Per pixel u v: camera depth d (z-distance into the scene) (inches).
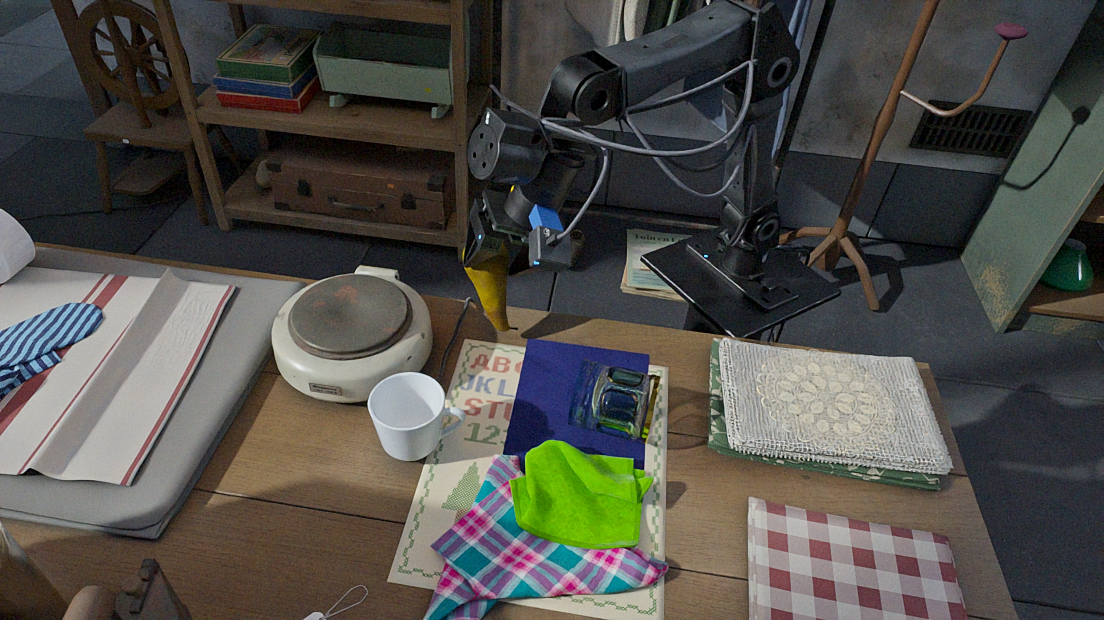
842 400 35.21
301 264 90.52
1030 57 81.42
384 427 30.64
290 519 30.77
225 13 92.70
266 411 35.02
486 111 29.99
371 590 28.61
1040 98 84.20
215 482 31.95
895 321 87.39
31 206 97.13
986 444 73.93
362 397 34.73
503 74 92.36
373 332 34.98
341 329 35.04
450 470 32.95
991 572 30.35
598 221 100.22
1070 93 78.38
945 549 30.53
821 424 34.03
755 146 37.44
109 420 33.33
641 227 99.61
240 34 91.47
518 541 29.89
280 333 35.44
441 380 37.00
